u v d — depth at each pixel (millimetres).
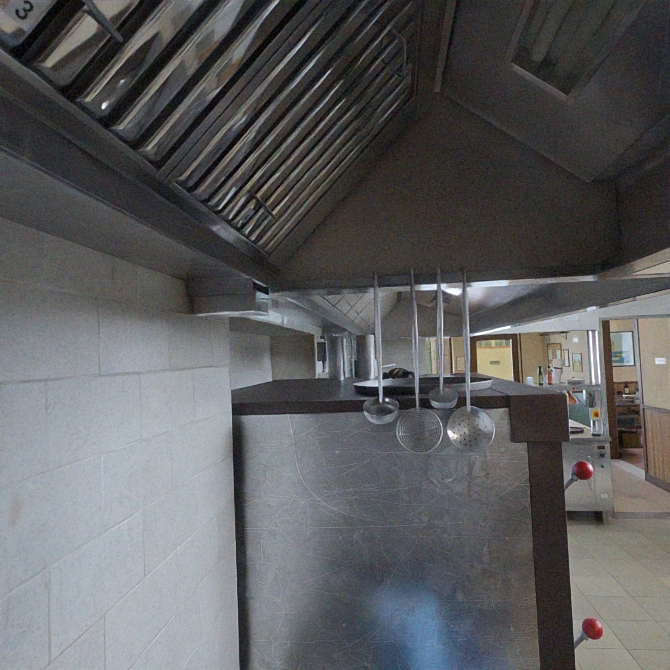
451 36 951
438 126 1153
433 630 1122
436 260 1141
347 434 1164
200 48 475
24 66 358
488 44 906
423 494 1137
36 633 511
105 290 663
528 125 1054
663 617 3303
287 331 2083
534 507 1107
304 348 2457
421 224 1148
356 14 645
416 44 864
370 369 2146
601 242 1099
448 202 1143
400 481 1145
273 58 573
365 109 898
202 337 995
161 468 798
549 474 1106
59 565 550
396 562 1138
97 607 614
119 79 427
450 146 1147
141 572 722
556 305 2546
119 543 669
